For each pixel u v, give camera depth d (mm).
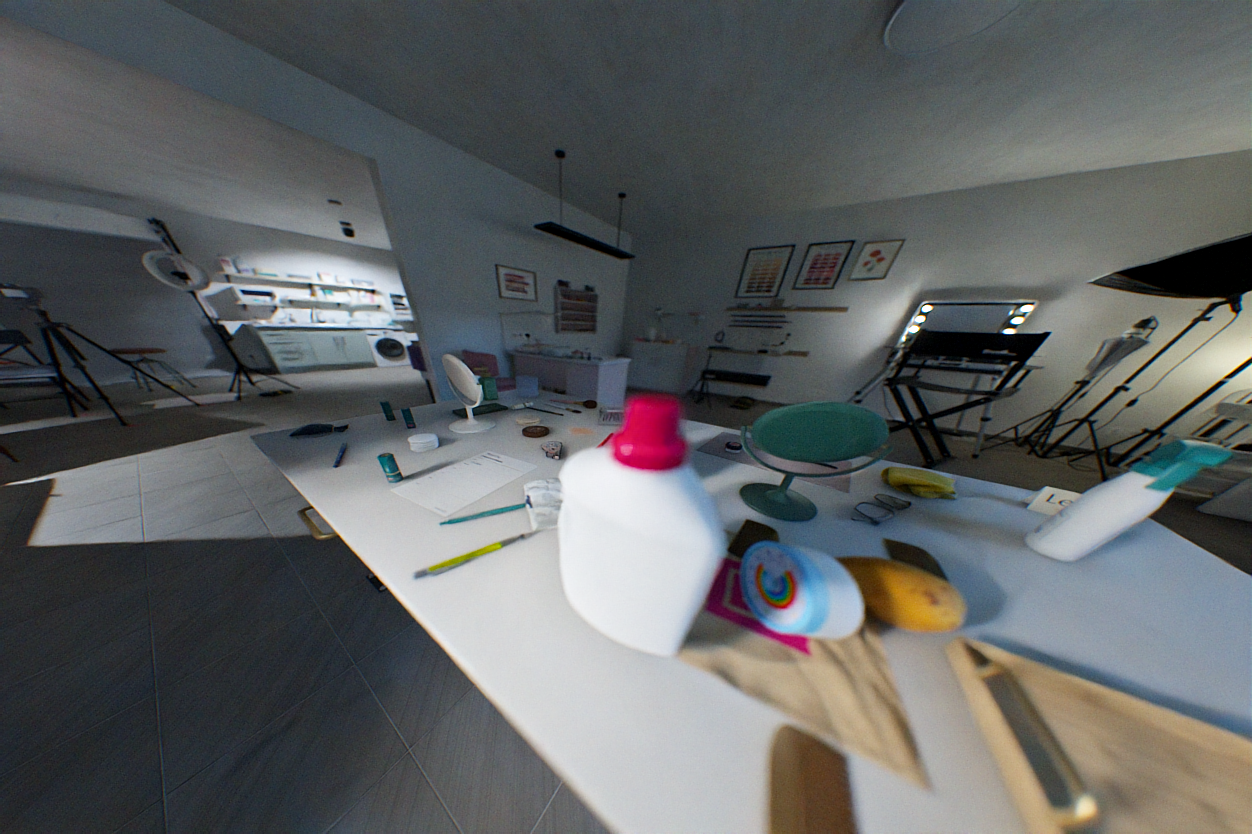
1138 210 1919
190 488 1506
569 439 742
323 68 1383
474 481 531
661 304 3893
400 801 560
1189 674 264
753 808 180
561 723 215
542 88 1448
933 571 365
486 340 2693
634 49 1224
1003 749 200
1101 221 2003
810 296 3018
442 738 646
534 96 1501
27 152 2275
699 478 575
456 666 782
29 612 873
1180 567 393
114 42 1070
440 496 482
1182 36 1085
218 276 3871
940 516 484
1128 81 1279
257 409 2753
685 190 2458
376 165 1723
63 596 925
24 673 730
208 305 3739
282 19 1159
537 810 556
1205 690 252
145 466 1695
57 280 2983
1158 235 1918
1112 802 186
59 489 1454
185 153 2194
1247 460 1597
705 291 3535
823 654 268
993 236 2263
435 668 775
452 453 639
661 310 3928
